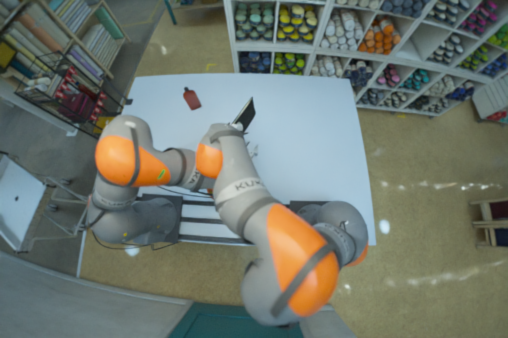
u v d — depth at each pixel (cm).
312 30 132.1
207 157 46.6
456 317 138.8
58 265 158.9
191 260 165.6
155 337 96.1
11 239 98.4
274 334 112.6
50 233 169.9
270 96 126.7
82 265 160.5
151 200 91.3
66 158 200.5
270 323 25.3
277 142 115.2
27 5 110.1
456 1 79.8
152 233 83.0
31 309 85.7
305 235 26.7
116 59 255.6
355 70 153.7
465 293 146.2
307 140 115.6
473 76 132.8
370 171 193.1
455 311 141.1
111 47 229.9
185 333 105.4
